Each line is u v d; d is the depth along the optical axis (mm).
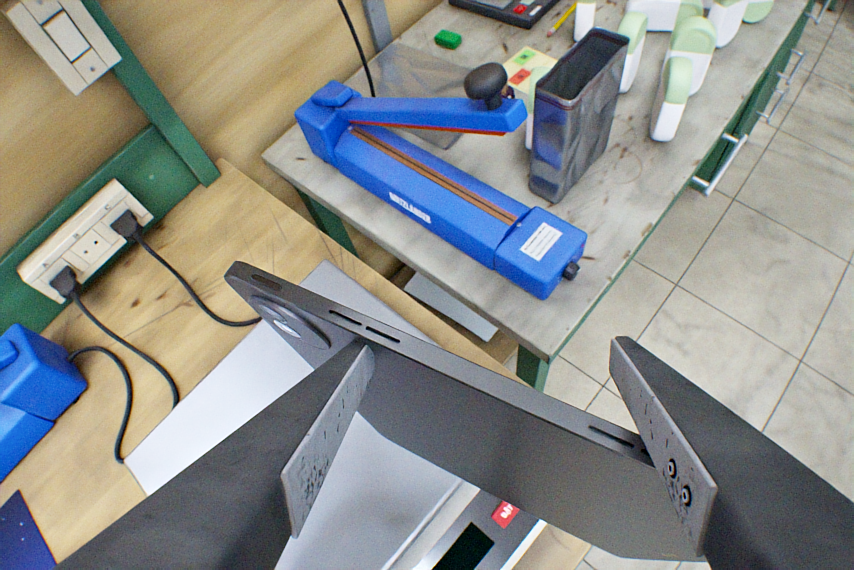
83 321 685
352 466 426
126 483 558
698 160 679
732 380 1268
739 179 1548
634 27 655
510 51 855
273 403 107
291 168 817
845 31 1781
